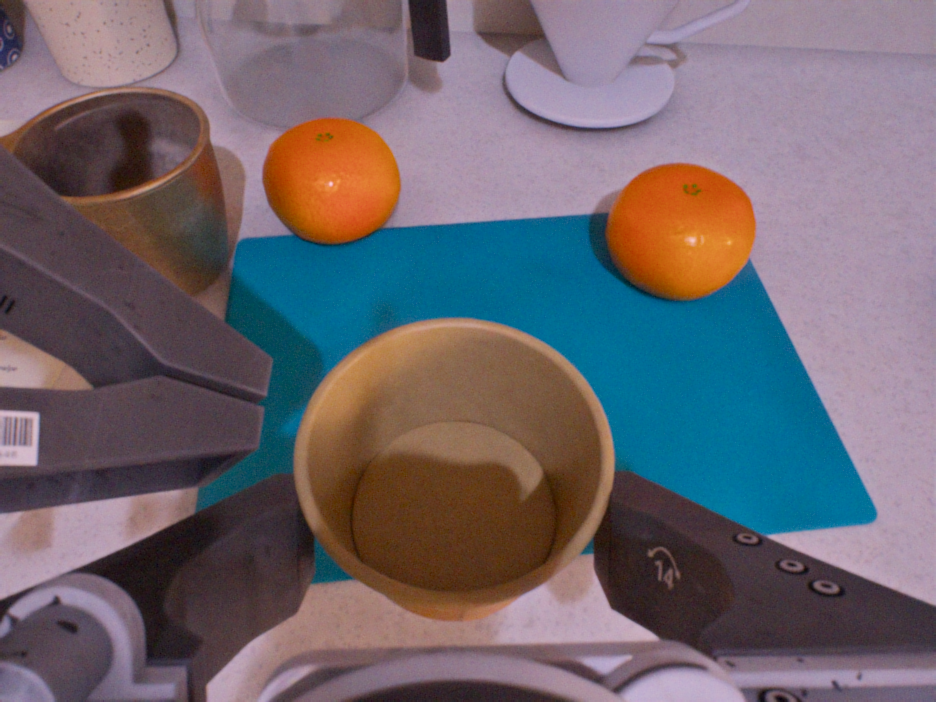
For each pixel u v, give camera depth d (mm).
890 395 282
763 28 448
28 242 118
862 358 294
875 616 102
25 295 124
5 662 72
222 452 126
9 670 72
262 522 141
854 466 260
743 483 256
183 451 121
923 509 251
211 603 127
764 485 255
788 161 379
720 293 315
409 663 64
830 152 384
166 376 128
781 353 294
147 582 112
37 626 79
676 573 135
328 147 304
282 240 335
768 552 124
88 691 80
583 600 230
